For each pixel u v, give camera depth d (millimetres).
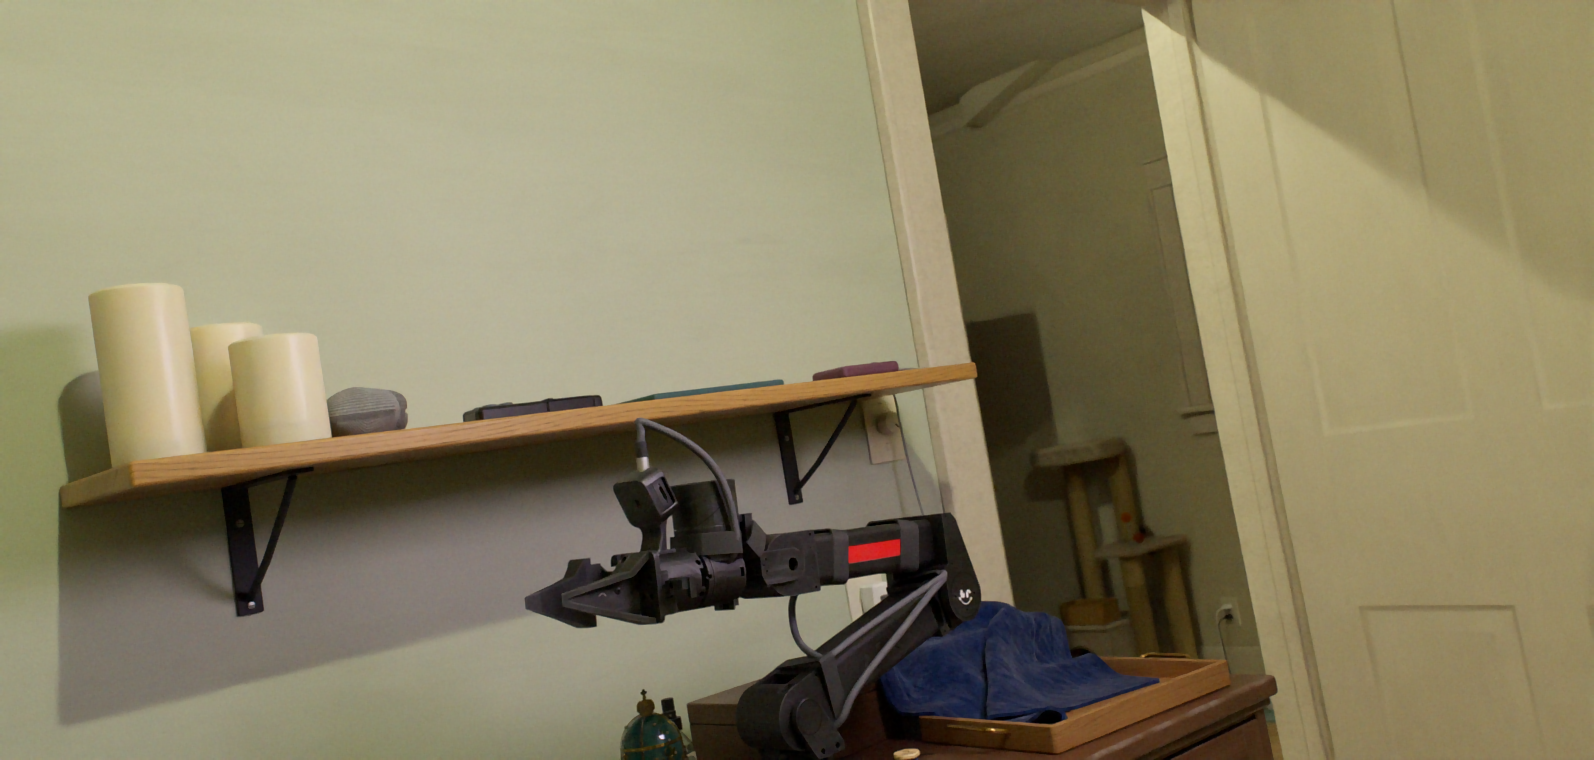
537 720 1543
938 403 2032
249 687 1347
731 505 1231
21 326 1268
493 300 1590
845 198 2007
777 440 1844
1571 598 2288
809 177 1964
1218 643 5471
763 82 1933
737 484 1786
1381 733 2571
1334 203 2543
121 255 1333
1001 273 6128
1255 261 2678
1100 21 5319
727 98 1883
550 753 1548
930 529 1446
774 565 1263
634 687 1634
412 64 1570
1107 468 5611
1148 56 5487
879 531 1389
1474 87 2331
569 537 1607
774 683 1315
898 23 2121
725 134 1870
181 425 1206
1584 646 2280
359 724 1411
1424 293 2428
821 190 1976
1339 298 2551
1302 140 2581
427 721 1459
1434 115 2386
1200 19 2728
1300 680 2720
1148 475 5643
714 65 1876
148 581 1303
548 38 1700
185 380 1218
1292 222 2617
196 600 1327
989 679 1638
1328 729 2698
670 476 1717
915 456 2019
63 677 1246
